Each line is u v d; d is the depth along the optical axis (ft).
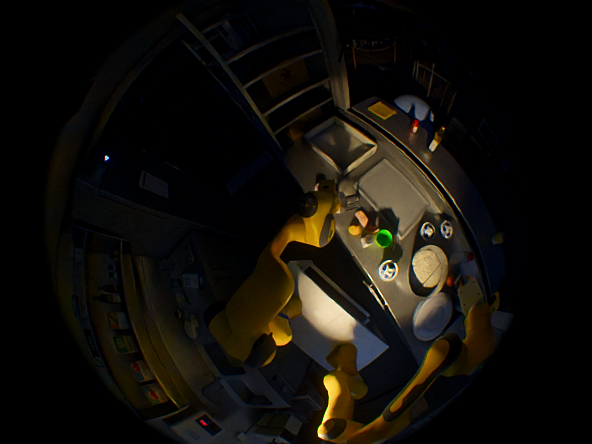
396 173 2.335
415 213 2.069
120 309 1.649
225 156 8.676
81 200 0.881
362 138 2.630
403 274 1.962
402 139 2.137
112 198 1.591
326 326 2.583
